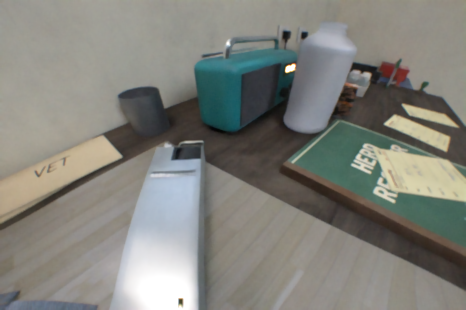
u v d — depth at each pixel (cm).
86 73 27.2
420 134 34.1
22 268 13.7
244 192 22.8
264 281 14.2
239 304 12.5
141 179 24.6
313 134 33.9
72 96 27.4
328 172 22.8
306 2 65.4
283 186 23.6
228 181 24.3
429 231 14.8
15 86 20.3
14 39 18.0
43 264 14.1
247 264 15.5
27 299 11.9
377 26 90.6
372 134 30.4
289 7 58.9
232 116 28.7
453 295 12.0
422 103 51.1
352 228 18.2
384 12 83.7
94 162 26.8
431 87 92.3
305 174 22.5
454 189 18.9
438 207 17.1
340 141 28.5
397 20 82.6
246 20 47.8
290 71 37.0
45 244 15.8
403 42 87.6
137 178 24.7
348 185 20.9
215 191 23.0
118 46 28.6
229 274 14.8
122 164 27.1
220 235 18.1
